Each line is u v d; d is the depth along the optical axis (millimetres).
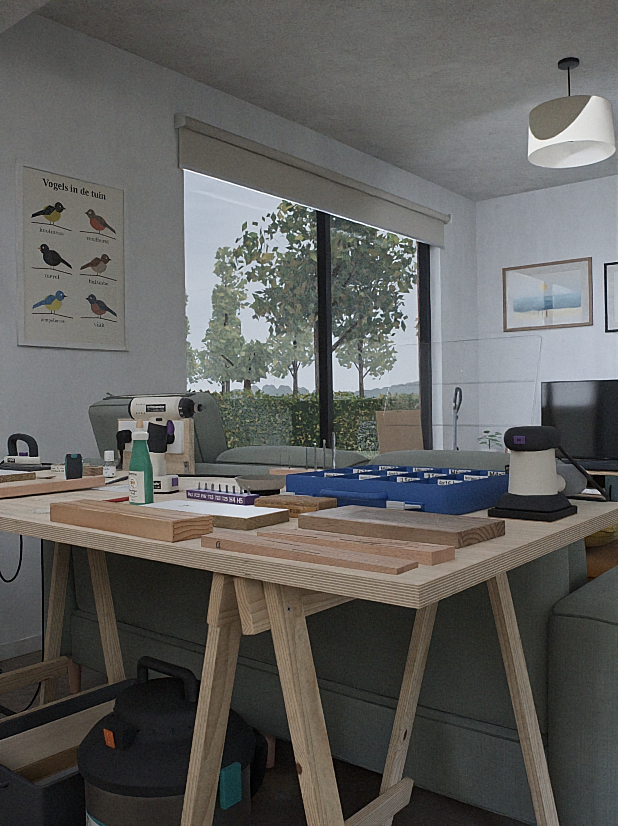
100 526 1064
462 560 822
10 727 1730
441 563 809
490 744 1494
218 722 1001
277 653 897
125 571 2248
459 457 1690
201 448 2196
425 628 1425
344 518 1012
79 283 3144
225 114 3829
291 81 3708
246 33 3208
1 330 2885
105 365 3262
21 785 1461
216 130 3688
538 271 5672
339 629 1740
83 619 2393
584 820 1356
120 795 1258
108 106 3269
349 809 1772
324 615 1765
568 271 5524
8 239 2906
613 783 1333
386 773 1475
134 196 3382
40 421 3016
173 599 2114
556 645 1395
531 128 3494
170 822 1257
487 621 1500
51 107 3049
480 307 5999
